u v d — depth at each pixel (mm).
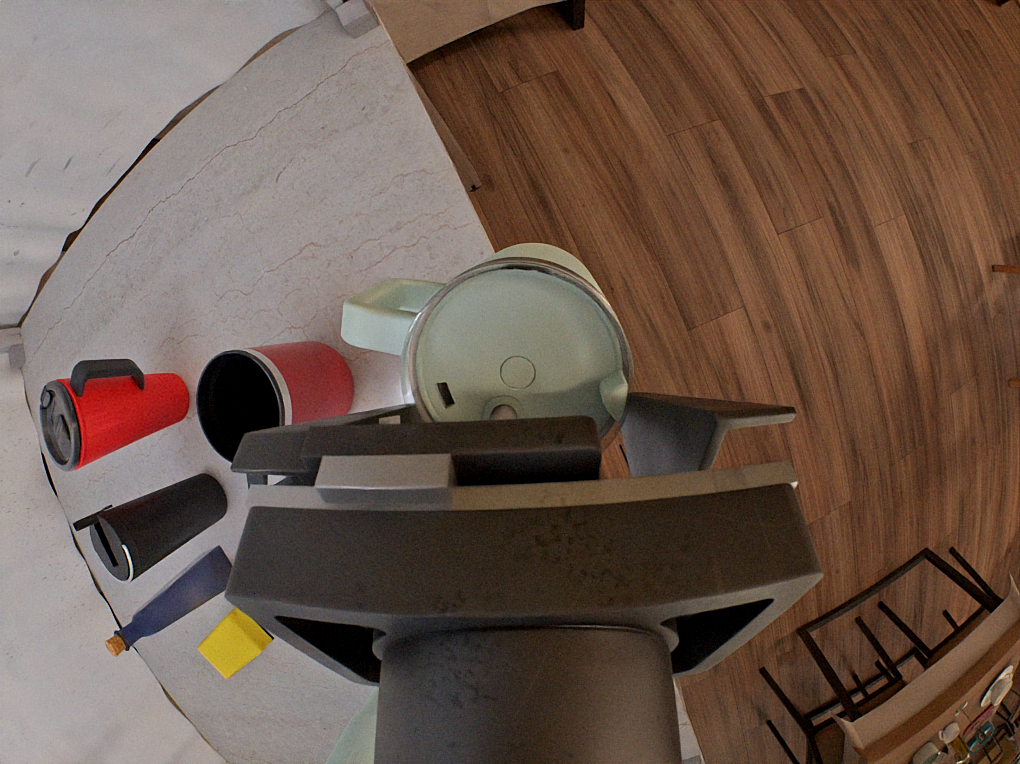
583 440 76
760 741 1396
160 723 591
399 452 77
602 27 1139
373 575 65
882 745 603
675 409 109
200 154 478
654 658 65
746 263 1193
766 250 1179
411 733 55
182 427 531
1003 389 1067
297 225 474
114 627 631
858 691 1279
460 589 63
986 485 1125
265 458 83
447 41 999
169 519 416
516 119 1219
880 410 1183
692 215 1196
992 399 1085
